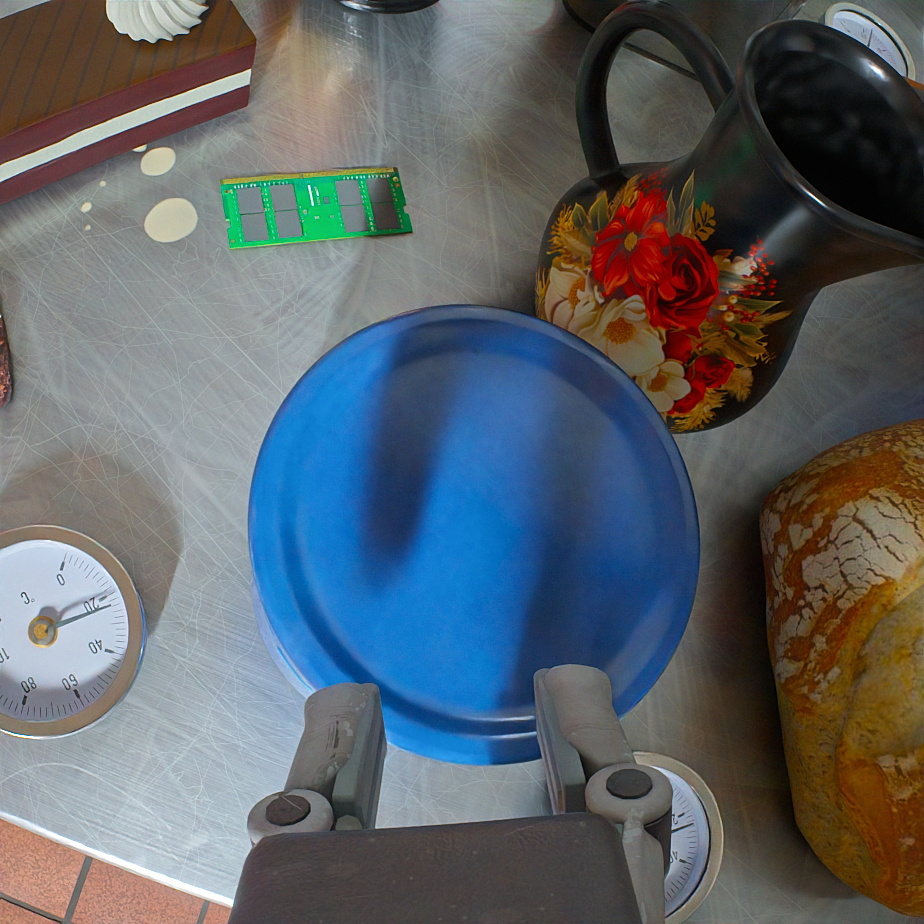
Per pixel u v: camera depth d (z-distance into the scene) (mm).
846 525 291
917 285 412
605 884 63
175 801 260
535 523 215
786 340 275
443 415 216
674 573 220
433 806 282
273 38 345
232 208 317
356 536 202
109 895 1004
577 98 280
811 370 375
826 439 367
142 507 282
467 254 341
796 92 237
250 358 306
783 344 276
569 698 148
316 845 69
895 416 383
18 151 272
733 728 319
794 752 306
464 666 201
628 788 122
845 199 252
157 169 314
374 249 331
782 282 239
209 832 260
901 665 265
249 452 297
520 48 380
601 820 70
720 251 240
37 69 267
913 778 253
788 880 308
